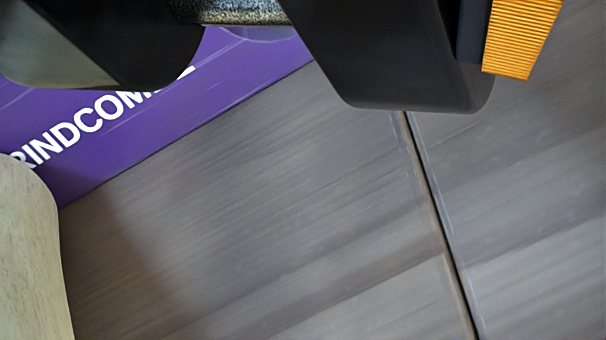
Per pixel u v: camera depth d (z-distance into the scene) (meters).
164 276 0.179
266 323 0.151
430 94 0.063
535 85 0.157
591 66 0.152
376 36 0.056
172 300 0.172
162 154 0.219
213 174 0.198
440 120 0.165
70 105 0.210
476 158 0.152
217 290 0.166
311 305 0.148
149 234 0.195
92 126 0.214
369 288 0.143
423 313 0.133
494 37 0.053
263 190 0.182
